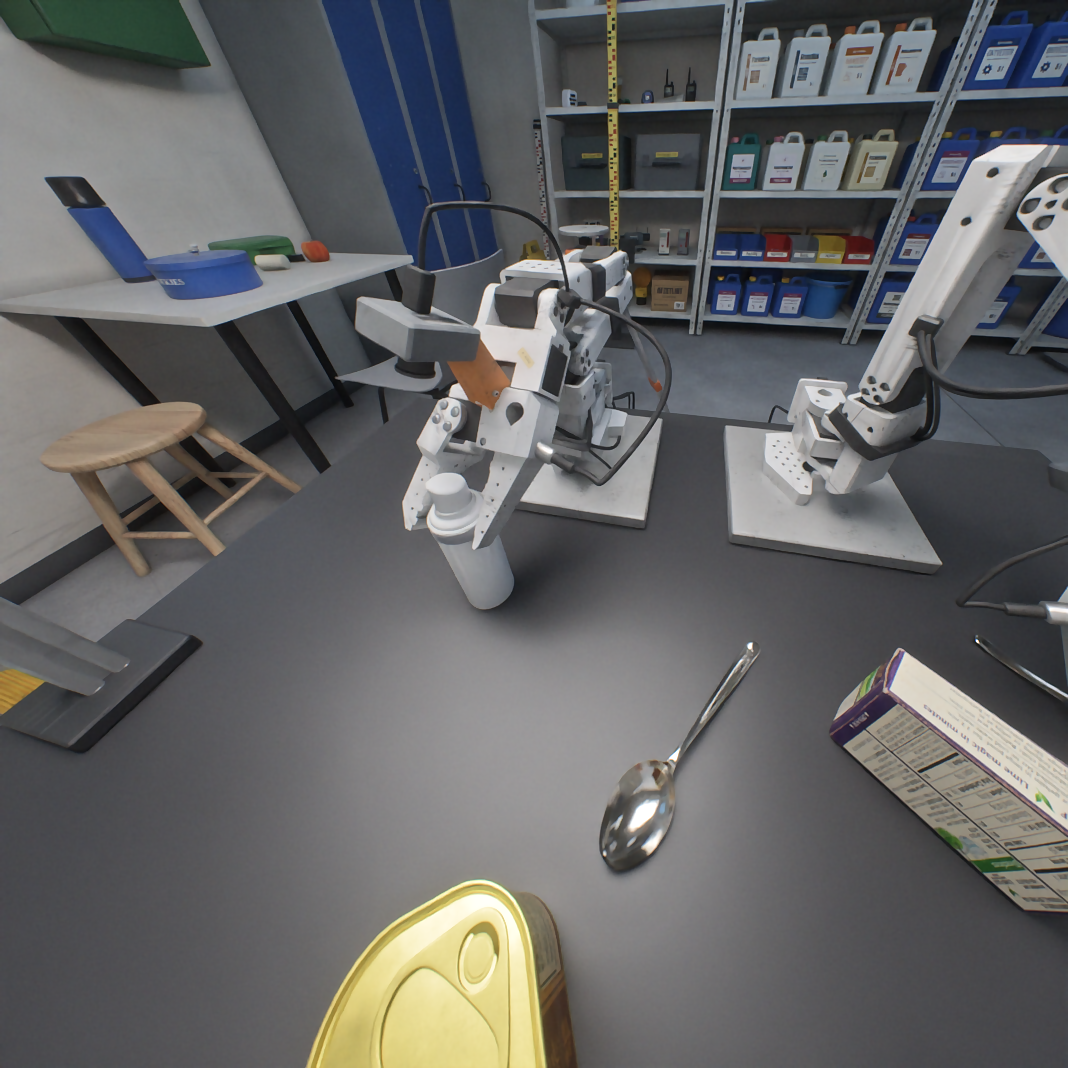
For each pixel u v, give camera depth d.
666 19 1.906
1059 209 0.151
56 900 0.160
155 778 0.192
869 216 2.388
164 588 1.054
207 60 1.170
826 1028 0.135
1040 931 0.151
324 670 0.233
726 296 2.459
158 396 1.245
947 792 0.157
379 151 1.460
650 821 0.176
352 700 0.219
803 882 0.162
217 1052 0.132
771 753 0.198
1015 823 0.139
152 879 0.164
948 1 1.732
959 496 0.351
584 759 0.197
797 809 0.181
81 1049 0.133
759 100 1.829
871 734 0.177
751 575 0.285
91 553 1.136
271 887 0.162
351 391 1.973
